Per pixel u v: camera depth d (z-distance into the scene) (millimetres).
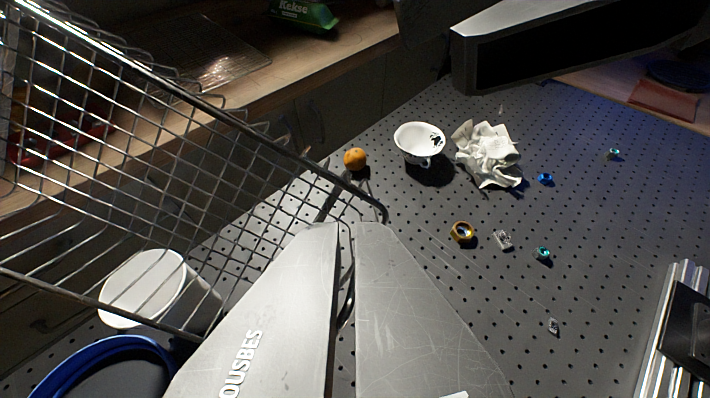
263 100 526
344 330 378
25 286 454
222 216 689
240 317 69
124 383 336
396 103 983
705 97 796
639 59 934
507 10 90
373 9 789
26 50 528
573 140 619
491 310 394
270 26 715
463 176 552
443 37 907
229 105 502
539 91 740
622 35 95
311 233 99
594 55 94
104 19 709
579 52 97
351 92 762
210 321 371
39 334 523
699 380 321
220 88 536
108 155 421
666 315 359
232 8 790
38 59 539
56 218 393
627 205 509
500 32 86
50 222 391
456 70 106
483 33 88
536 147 605
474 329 379
